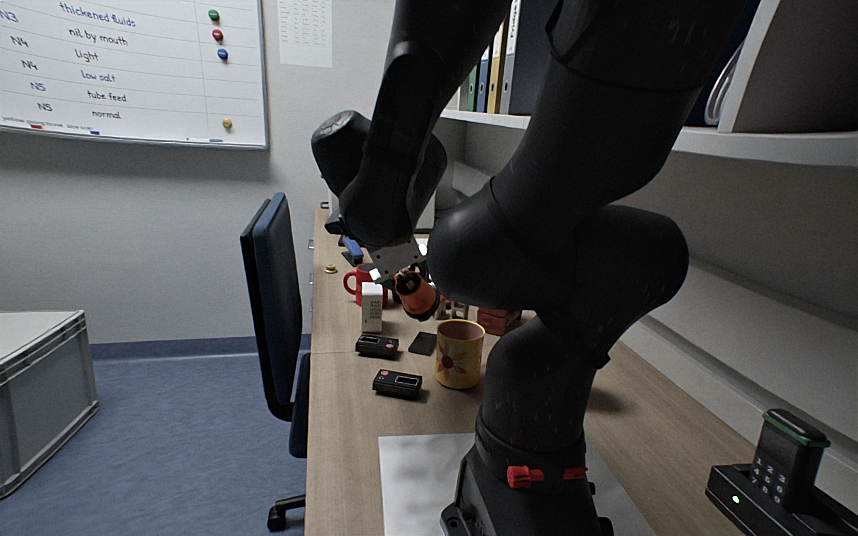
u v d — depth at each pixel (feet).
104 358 7.482
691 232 3.020
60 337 5.691
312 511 1.970
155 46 6.311
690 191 3.026
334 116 2.177
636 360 3.343
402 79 1.507
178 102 6.549
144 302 7.343
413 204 1.902
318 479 2.133
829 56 1.476
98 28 6.167
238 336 7.814
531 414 1.603
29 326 5.615
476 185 6.543
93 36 6.182
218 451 5.792
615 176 1.193
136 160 6.713
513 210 1.342
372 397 2.733
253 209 7.228
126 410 6.450
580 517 1.617
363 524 1.924
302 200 7.330
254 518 4.925
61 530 4.875
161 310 7.432
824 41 1.458
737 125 1.490
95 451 5.760
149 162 6.751
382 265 2.544
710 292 2.680
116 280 7.162
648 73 1.028
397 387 2.718
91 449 5.791
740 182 2.685
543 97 1.219
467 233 1.418
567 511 1.613
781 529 1.902
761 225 2.568
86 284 7.101
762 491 2.045
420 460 2.231
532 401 1.589
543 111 1.221
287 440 6.030
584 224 1.466
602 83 1.069
